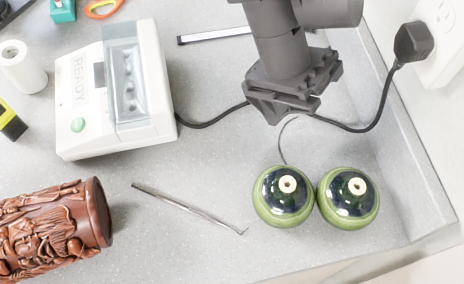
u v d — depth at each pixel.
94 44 0.591
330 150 0.596
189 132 0.602
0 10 0.664
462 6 0.353
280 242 0.532
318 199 0.520
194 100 0.628
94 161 0.575
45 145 0.584
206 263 0.517
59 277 0.504
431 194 0.468
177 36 0.679
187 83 0.642
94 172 0.568
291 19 0.428
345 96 0.641
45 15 0.695
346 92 0.644
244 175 0.573
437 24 0.388
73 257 0.473
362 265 0.786
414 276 0.556
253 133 0.605
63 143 0.539
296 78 0.462
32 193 0.498
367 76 0.569
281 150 0.593
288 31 0.434
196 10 0.713
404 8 0.487
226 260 0.519
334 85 0.650
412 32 0.396
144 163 0.576
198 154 0.586
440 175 0.477
